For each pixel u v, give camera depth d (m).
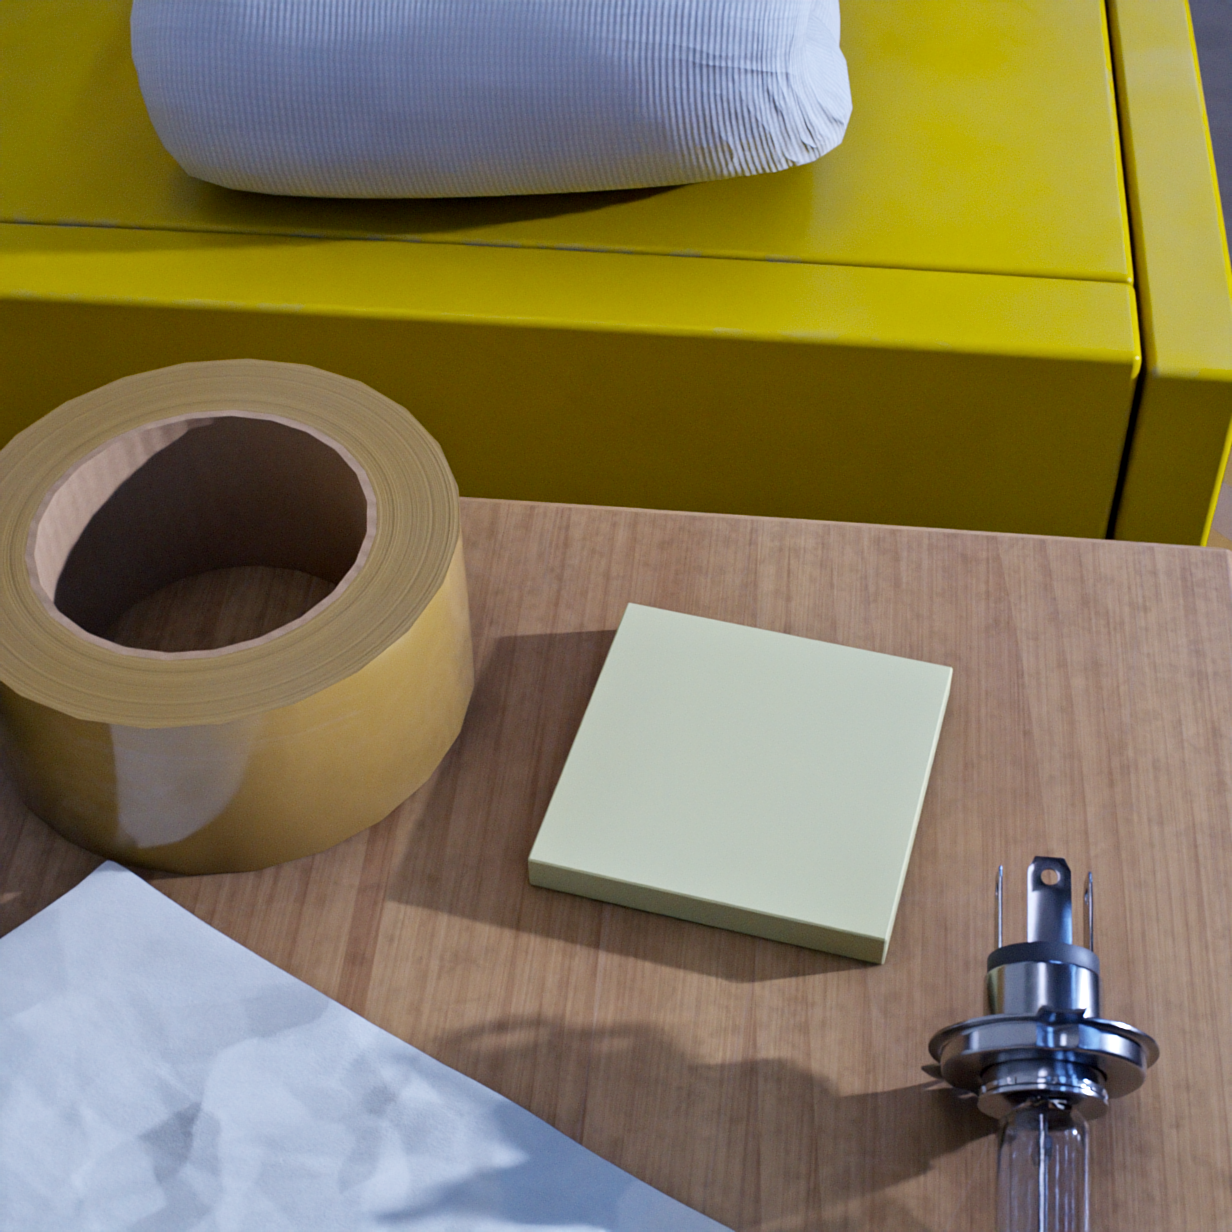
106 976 0.427
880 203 0.631
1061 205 0.629
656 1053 0.422
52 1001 0.418
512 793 0.467
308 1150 0.398
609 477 0.635
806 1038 0.423
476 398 0.618
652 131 0.579
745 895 0.436
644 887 0.439
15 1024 0.410
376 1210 0.387
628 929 0.442
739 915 0.436
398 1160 0.397
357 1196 0.390
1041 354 0.584
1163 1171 0.401
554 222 0.627
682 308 0.598
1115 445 0.604
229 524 0.506
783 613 0.503
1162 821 0.459
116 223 0.632
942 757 0.472
